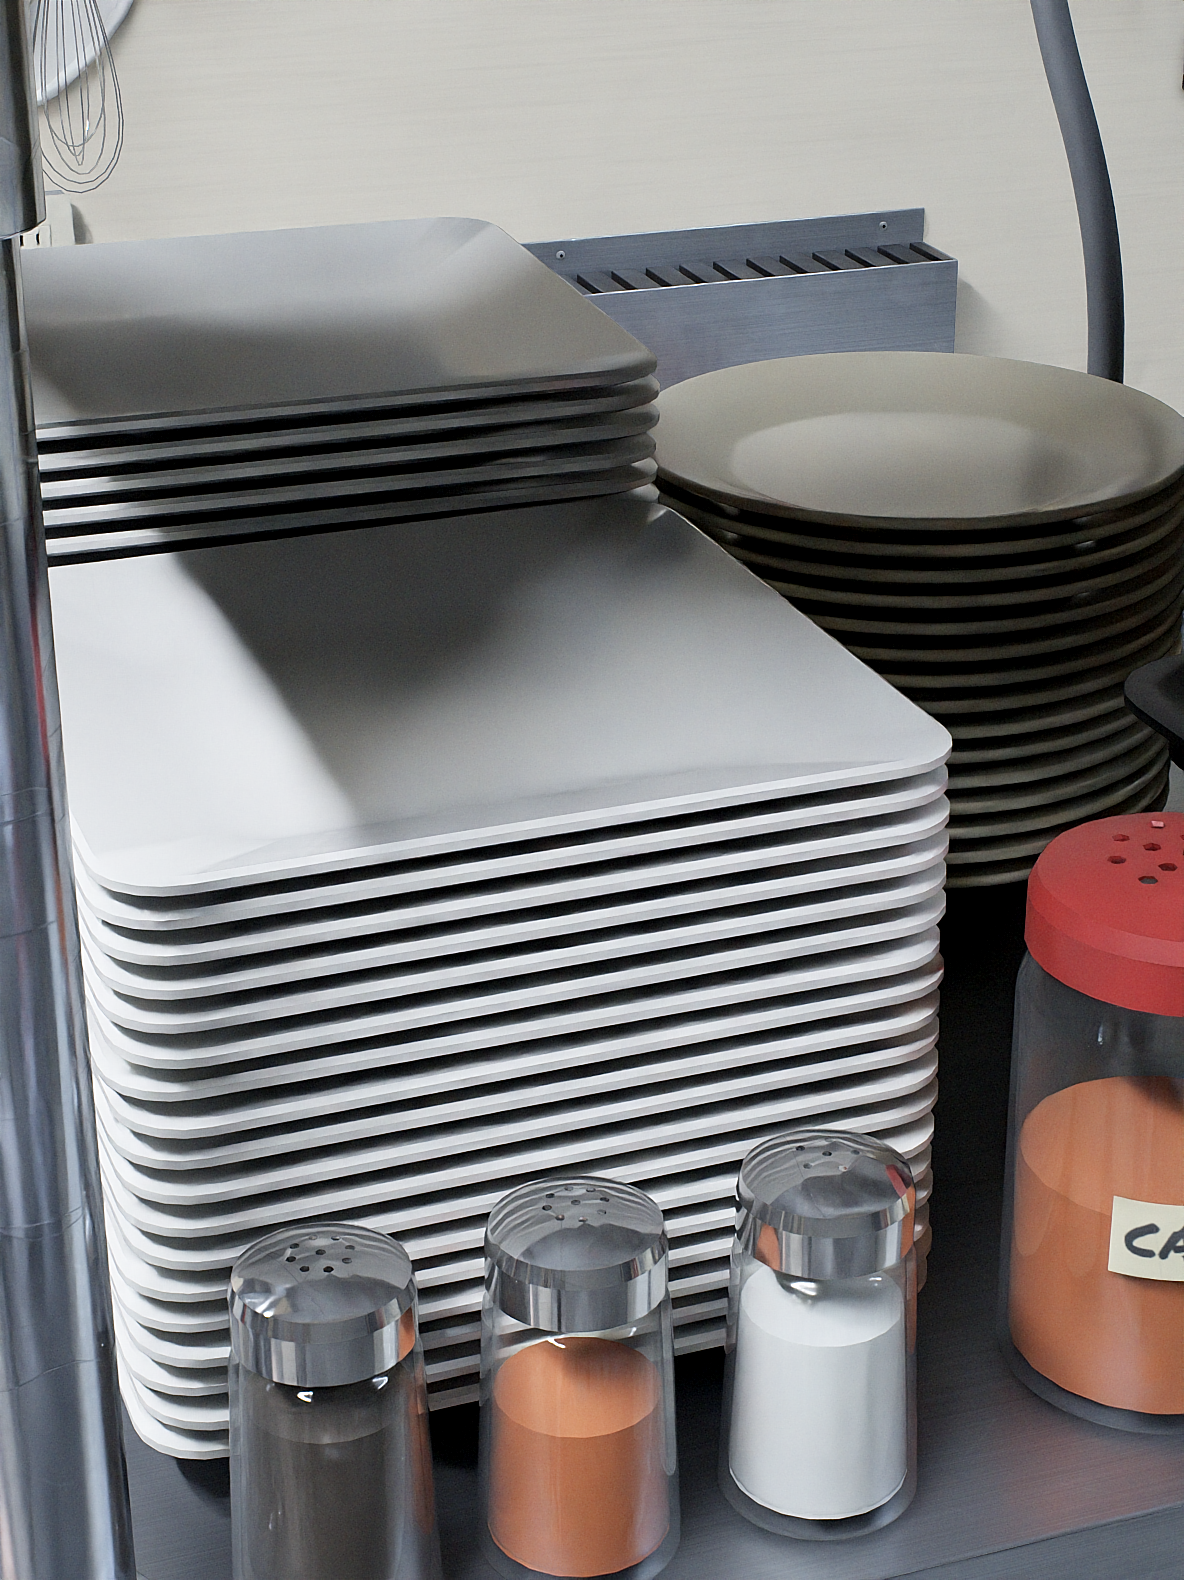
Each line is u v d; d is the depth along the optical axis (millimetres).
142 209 2342
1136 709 719
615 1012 577
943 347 2548
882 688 615
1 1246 496
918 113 2536
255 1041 551
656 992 588
